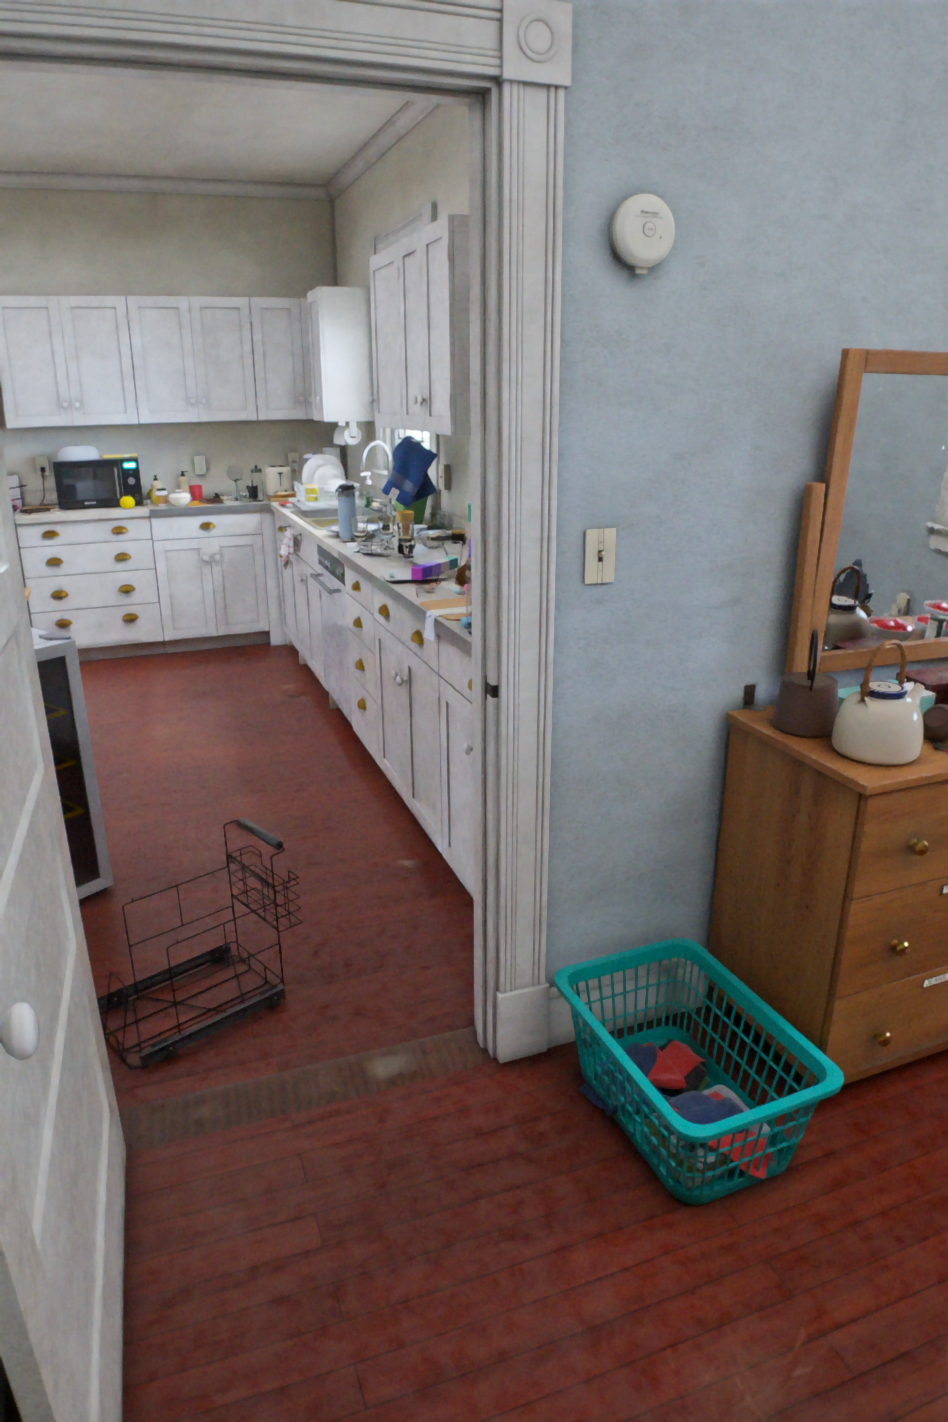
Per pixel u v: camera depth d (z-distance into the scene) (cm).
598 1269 166.6
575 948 220.4
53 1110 124.1
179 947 267.5
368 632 360.9
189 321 537.7
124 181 526.2
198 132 441.1
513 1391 145.0
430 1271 166.5
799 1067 202.8
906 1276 163.2
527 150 157.5
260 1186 185.2
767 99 171.0
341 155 491.8
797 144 176.1
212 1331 154.7
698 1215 177.7
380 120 428.4
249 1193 183.5
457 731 271.1
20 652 144.2
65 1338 112.8
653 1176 187.2
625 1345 152.3
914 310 197.7
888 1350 149.8
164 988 248.7
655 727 208.1
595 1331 154.8
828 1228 173.9
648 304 175.9
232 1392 144.5
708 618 203.9
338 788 376.0
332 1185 185.6
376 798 366.5
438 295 320.6
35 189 514.6
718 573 201.1
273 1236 173.7
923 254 194.1
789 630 213.0
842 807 180.2
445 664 271.6
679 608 200.3
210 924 279.3
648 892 222.9
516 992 215.1
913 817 180.0
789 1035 190.7
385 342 390.4
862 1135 196.4
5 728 127.8
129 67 137.7
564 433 178.2
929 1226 173.4
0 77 351.9
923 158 186.8
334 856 320.7
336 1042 227.9
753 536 201.3
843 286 189.6
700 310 180.1
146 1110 204.7
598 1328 155.4
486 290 167.1
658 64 161.9
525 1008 217.3
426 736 303.3
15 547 147.1
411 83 151.2
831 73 173.8
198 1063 220.3
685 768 214.9
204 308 539.0
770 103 171.5
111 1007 239.1
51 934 144.2
